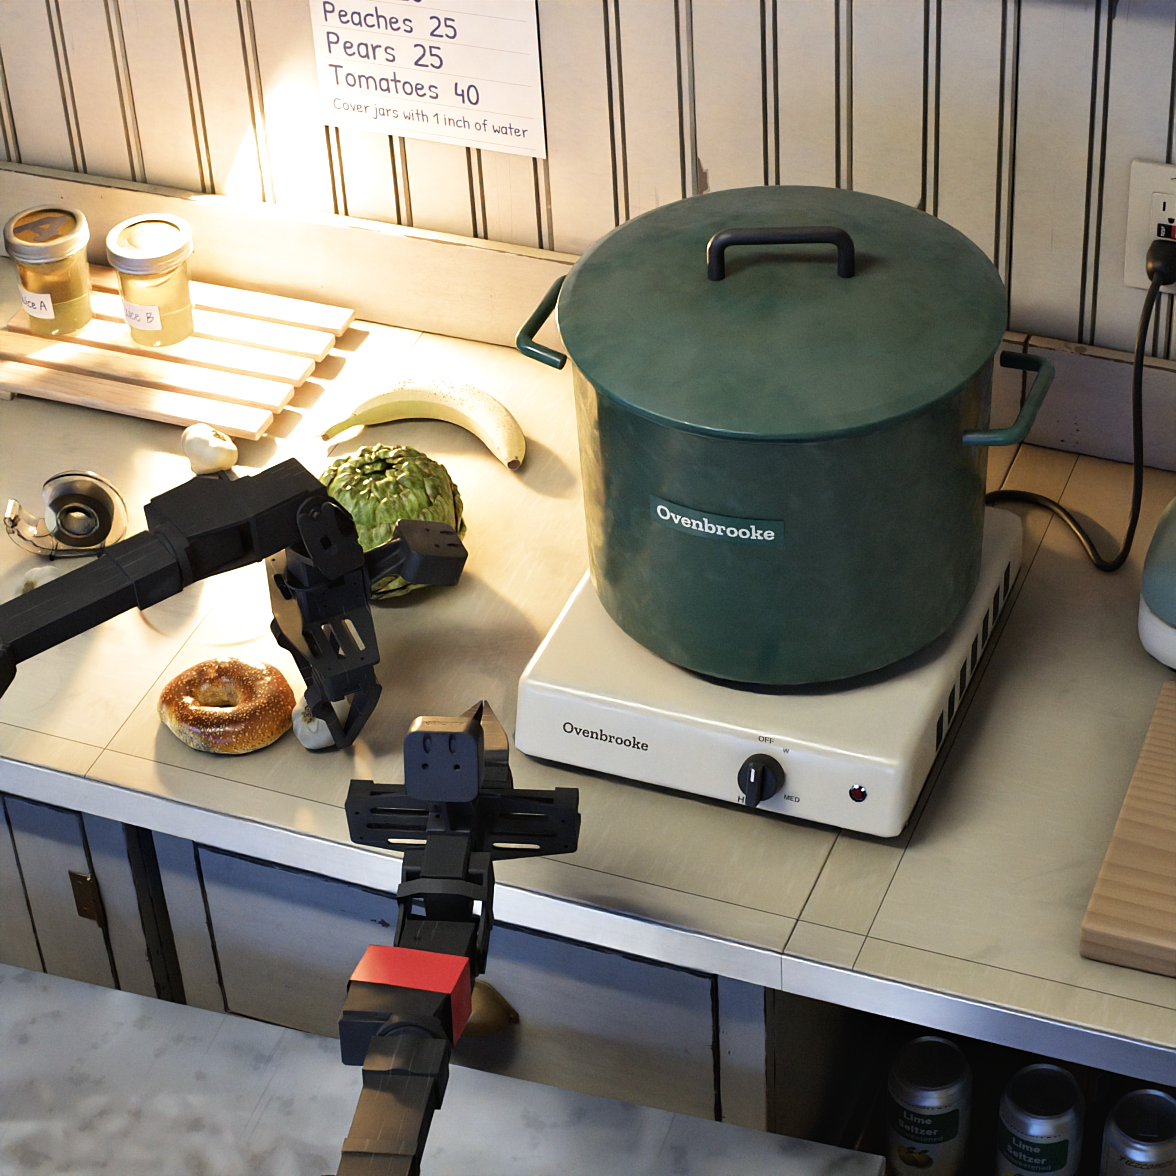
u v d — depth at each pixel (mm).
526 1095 2100
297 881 2191
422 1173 2048
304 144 2540
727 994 2082
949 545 2037
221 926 2262
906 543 2000
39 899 2336
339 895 2182
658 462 1966
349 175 2542
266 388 2507
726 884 2034
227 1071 2134
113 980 2365
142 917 2300
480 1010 2176
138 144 2617
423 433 2475
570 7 2347
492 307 2547
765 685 2083
